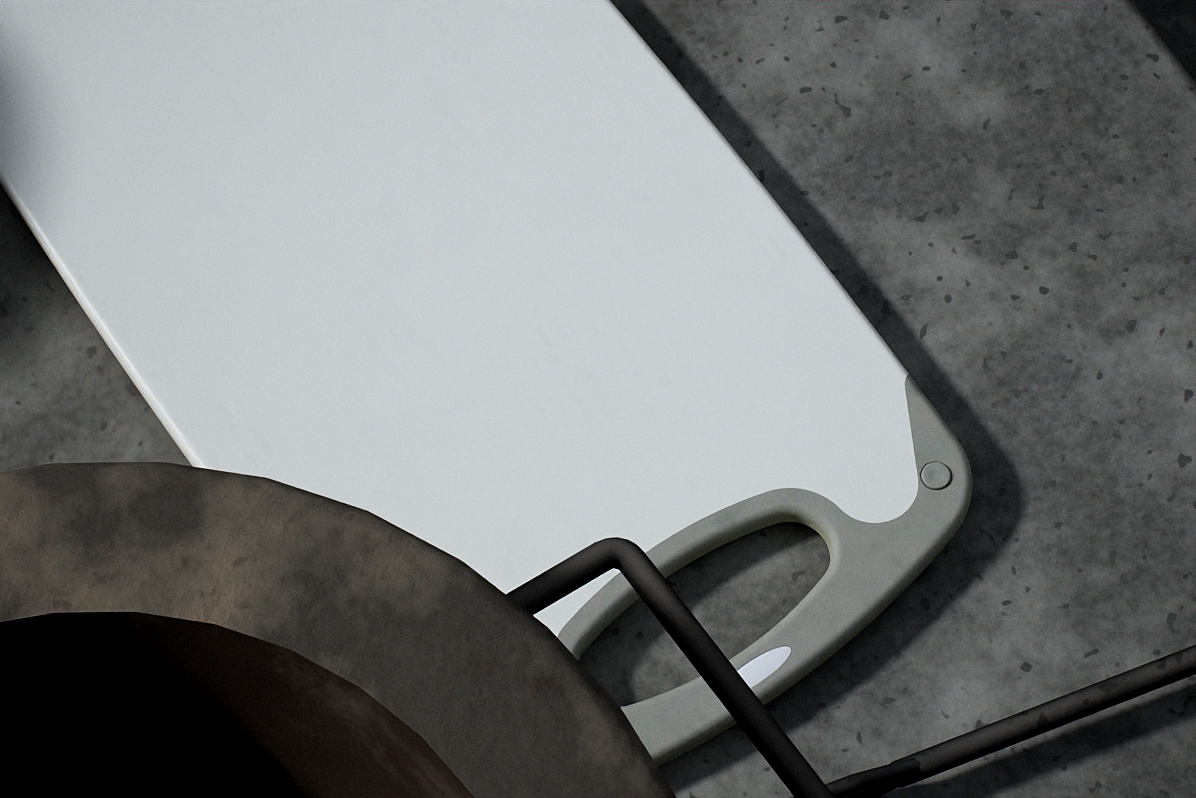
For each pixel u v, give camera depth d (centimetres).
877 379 88.1
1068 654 85.7
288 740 65.0
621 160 91.3
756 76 94.0
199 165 91.5
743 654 84.5
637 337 88.8
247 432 87.7
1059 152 92.7
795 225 91.8
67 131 92.1
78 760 67.1
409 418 87.8
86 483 63.1
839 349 88.5
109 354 90.3
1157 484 87.9
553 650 61.4
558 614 85.1
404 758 62.0
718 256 89.9
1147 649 85.7
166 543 62.5
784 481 86.7
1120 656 85.7
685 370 88.3
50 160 91.7
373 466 87.1
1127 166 92.5
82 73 93.0
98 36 93.5
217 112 92.3
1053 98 93.5
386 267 89.9
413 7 93.8
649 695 85.4
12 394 89.7
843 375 88.1
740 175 91.1
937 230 91.6
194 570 62.2
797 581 86.8
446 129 91.9
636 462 87.1
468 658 61.3
